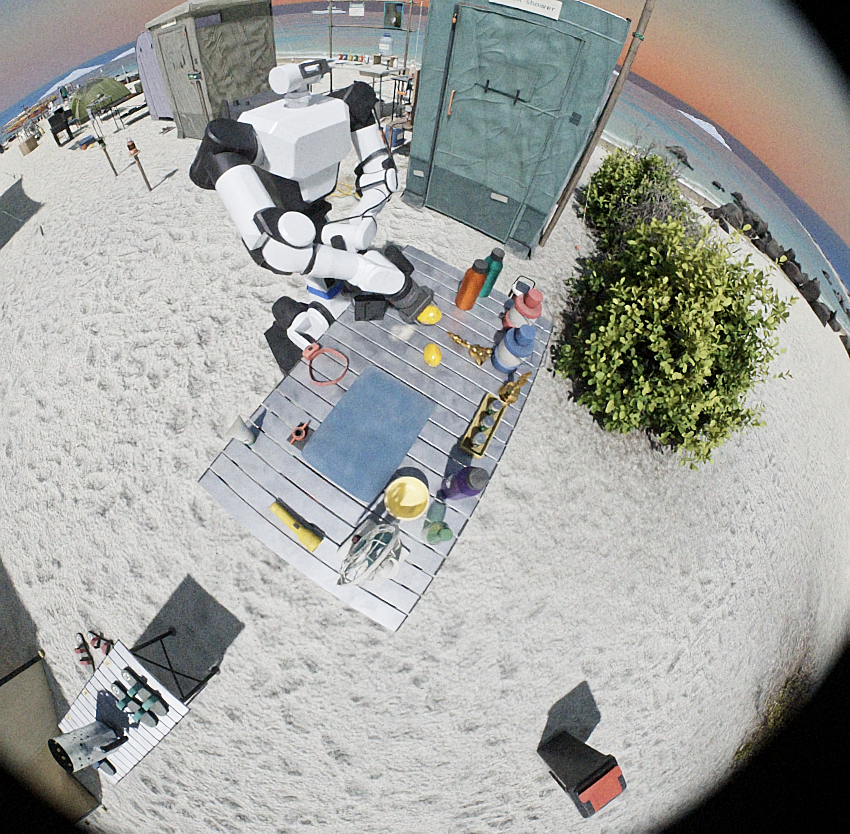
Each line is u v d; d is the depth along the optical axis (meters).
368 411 0.895
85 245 2.333
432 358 0.964
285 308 1.544
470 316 1.118
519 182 1.911
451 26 1.235
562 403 1.747
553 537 1.360
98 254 2.253
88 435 1.463
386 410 0.899
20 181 3.810
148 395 1.634
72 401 1.554
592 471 1.537
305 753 0.737
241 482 0.801
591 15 0.760
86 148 3.964
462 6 1.089
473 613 1.179
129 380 1.669
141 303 1.969
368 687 0.978
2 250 2.438
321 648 1.074
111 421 1.527
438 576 1.277
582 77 1.096
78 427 1.477
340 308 1.173
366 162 0.833
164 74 2.591
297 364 0.992
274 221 0.539
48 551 1.054
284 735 0.789
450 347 1.048
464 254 2.322
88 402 1.566
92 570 1.079
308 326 1.603
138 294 2.011
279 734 0.789
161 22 1.843
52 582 0.963
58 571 1.012
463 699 0.934
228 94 2.865
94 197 2.828
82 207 2.730
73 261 2.219
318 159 0.669
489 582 1.257
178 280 2.082
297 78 0.496
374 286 0.705
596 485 1.494
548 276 2.285
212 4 1.741
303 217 0.570
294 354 1.631
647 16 0.637
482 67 1.382
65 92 9.195
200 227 2.393
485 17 1.090
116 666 0.588
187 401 1.638
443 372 1.001
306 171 0.668
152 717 0.492
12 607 0.755
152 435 1.519
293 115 0.557
